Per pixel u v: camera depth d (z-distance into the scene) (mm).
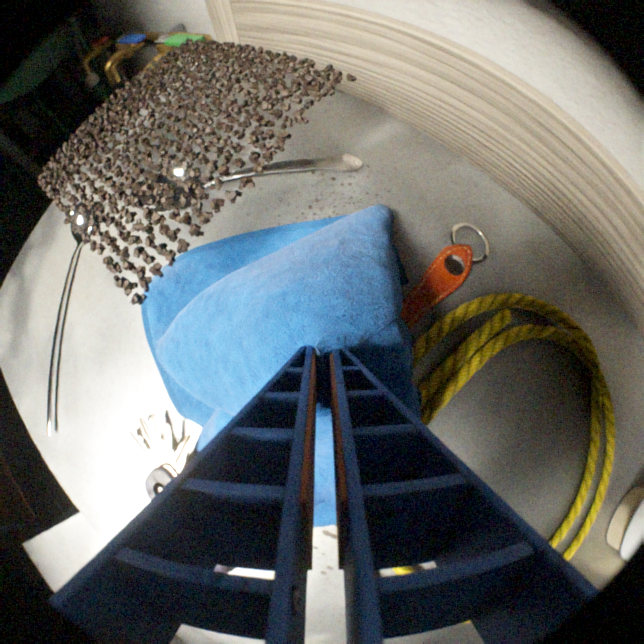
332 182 205
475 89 144
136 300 124
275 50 216
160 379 181
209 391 135
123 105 161
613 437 145
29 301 201
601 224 146
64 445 172
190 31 296
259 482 57
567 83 115
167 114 150
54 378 184
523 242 190
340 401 65
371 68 184
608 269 166
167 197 138
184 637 196
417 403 100
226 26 205
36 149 887
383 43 154
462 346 169
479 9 110
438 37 129
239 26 199
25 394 182
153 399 178
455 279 177
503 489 156
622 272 153
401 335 114
